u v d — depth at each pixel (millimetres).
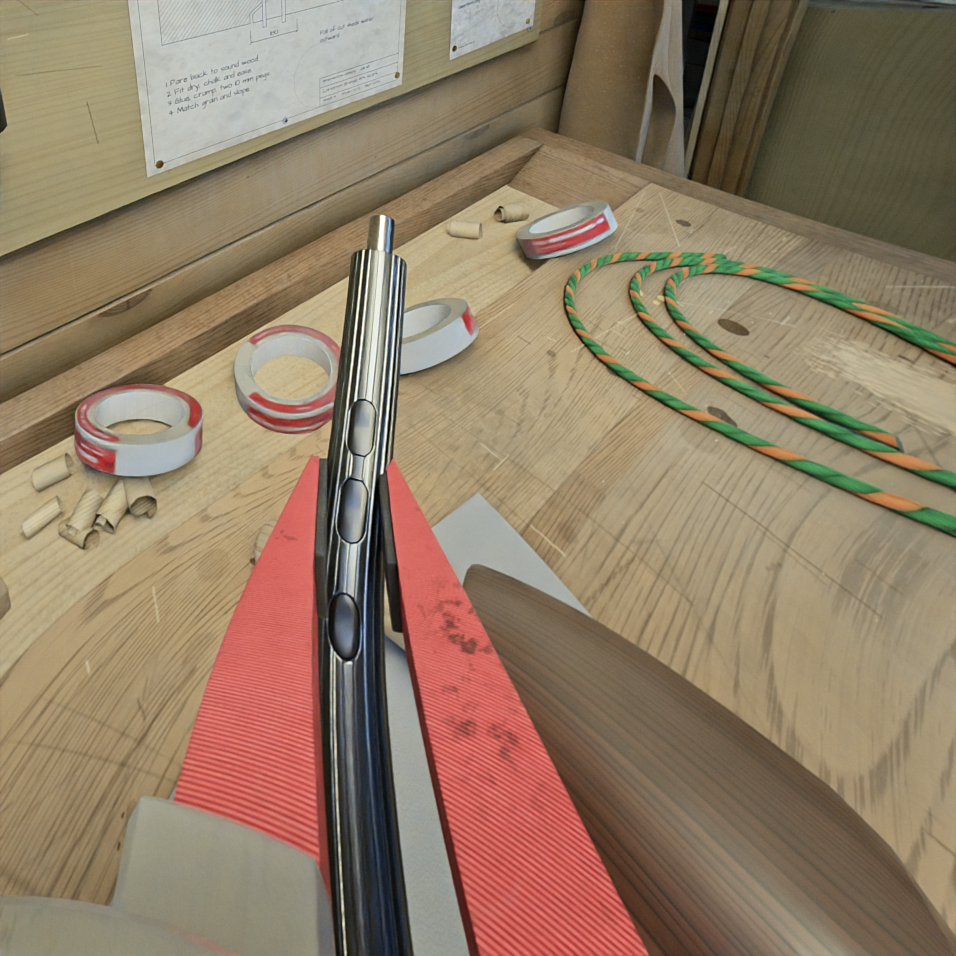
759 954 288
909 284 665
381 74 759
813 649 419
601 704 312
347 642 130
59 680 390
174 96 594
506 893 90
